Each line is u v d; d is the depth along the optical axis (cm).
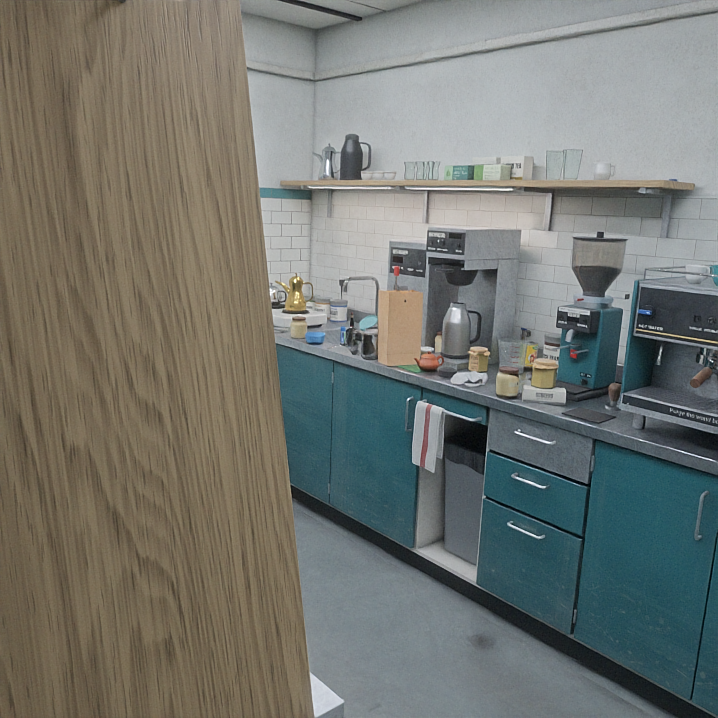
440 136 353.8
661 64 266.8
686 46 259.2
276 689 79.4
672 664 219.9
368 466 322.6
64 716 64.6
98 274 67.5
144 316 70.4
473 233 292.7
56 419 64.7
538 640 264.8
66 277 65.6
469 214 344.4
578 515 240.1
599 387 270.1
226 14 77.2
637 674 231.9
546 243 313.0
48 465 64.2
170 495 71.7
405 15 362.8
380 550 329.4
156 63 71.8
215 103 76.0
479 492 287.1
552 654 256.7
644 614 225.4
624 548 228.2
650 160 274.0
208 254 75.1
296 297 391.3
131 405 69.3
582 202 297.5
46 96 64.8
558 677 244.1
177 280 72.7
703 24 253.9
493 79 325.7
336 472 341.6
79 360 66.2
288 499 81.0
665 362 236.7
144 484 70.0
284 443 80.8
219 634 75.0
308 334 353.1
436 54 344.8
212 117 75.8
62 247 65.4
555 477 245.5
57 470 64.7
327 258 432.6
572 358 272.8
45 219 64.5
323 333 352.9
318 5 367.3
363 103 393.9
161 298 71.6
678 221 267.8
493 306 311.8
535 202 315.0
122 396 68.7
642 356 233.9
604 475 230.8
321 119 423.3
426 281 326.0
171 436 71.9
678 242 268.7
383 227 391.7
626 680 239.7
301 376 355.1
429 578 306.1
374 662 248.3
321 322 396.5
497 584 271.2
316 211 435.8
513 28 314.5
